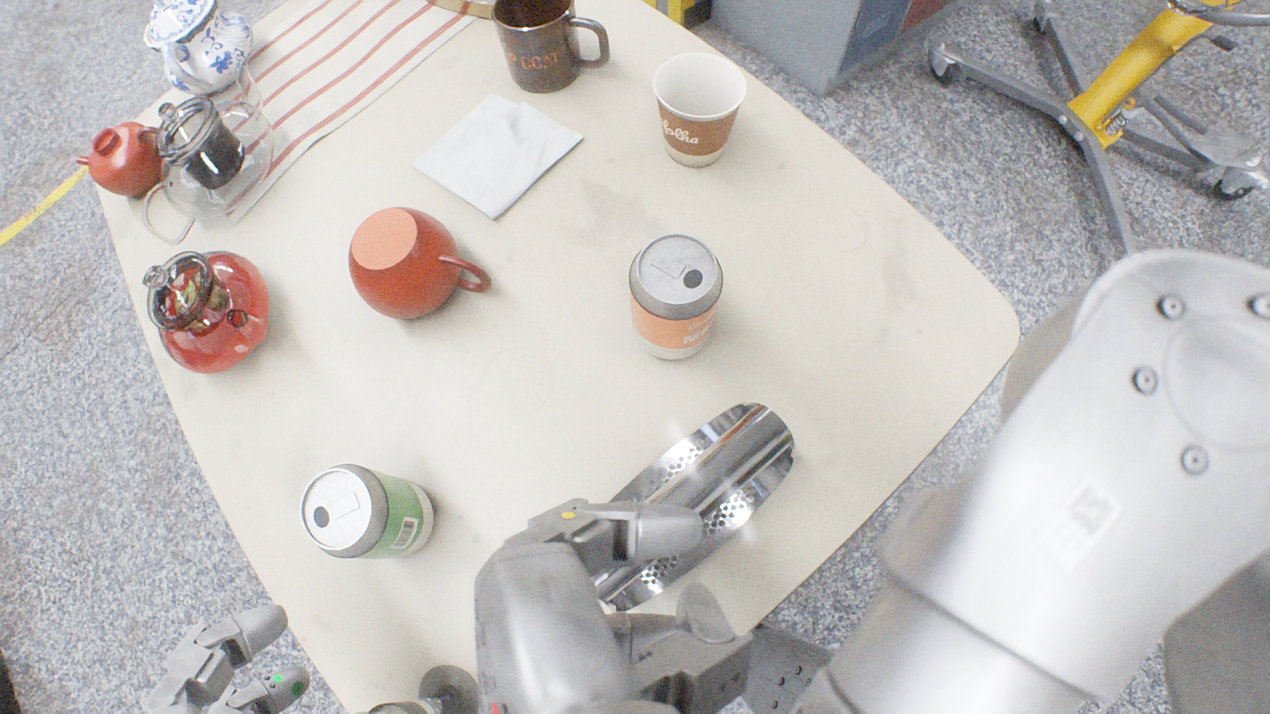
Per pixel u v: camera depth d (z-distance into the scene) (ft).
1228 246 4.184
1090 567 0.287
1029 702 0.295
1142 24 5.057
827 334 1.633
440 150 1.891
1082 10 5.156
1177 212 4.320
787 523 1.493
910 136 4.645
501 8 1.731
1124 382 0.304
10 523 4.104
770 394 1.594
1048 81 4.831
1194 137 4.565
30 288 4.878
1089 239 4.280
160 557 3.954
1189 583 0.277
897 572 0.380
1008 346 1.588
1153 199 4.373
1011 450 0.336
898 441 1.534
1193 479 0.274
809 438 1.553
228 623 0.882
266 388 1.690
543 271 1.739
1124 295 0.324
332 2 2.224
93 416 4.362
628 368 1.639
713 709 0.622
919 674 0.336
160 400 4.353
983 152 4.575
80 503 4.123
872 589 3.641
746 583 1.456
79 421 4.358
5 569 3.978
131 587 3.886
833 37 4.127
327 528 1.193
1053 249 4.268
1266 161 4.431
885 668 0.359
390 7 2.165
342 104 2.003
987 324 1.612
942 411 1.548
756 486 1.481
